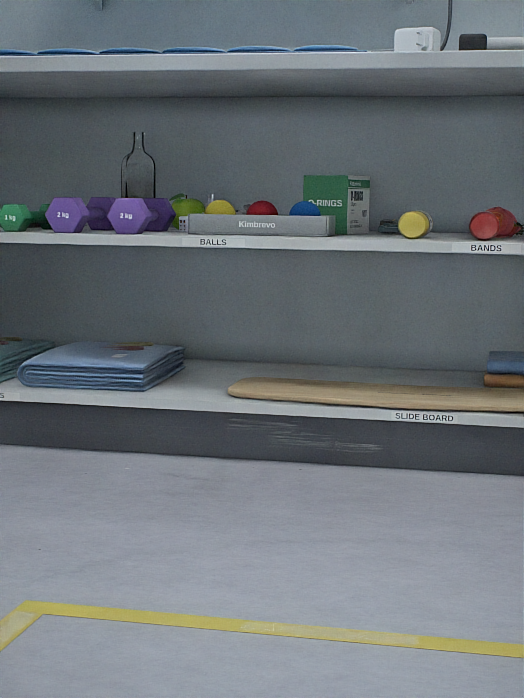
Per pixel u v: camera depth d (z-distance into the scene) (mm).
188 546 1733
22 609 1461
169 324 2833
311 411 2218
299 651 1340
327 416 2213
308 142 2710
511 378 2445
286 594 1531
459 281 2677
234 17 2711
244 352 2803
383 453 2250
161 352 2510
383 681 1260
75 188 2841
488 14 2593
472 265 2666
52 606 1473
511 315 2662
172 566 1640
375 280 2717
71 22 2793
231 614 1455
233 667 1292
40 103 2834
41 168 2853
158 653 1329
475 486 2116
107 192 2826
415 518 1900
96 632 1390
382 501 2003
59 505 1951
